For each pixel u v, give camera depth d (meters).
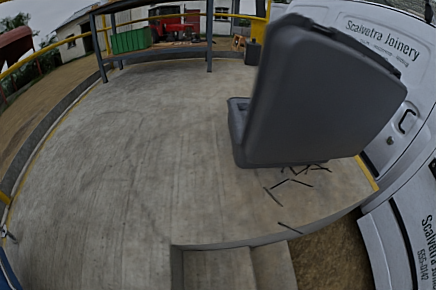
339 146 0.354
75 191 0.437
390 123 0.493
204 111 0.862
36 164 0.482
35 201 0.336
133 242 0.352
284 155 0.370
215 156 0.623
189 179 0.539
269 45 0.207
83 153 0.588
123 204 0.441
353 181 0.515
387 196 0.482
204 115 0.833
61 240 0.276
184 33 4.440
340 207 0.433
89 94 1.093
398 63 0.363
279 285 0.503
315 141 0.328
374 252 0.438
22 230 0.203
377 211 0.536
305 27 0.171
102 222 0.377
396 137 0.452
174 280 0.304
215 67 1.497
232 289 0.391
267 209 0.458
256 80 0.261
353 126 0.285
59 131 0.703
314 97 0.225
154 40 5.009
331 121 0.272
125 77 1.337
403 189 0.366
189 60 1.712
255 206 0.467
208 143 0.676
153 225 0.403
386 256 0.325
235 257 0.494
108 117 0.812
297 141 0.324
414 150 0.319
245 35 5.259
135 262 0.307
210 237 0.391
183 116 0.821
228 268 0.459
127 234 0.367
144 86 1.132
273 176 0.555
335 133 0.305
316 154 0.378
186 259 0.481
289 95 0.224
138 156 0.603
